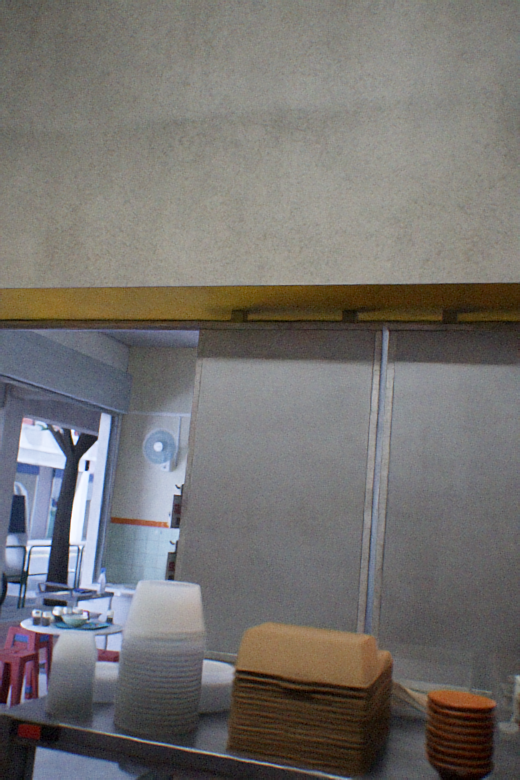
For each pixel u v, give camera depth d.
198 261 1.616
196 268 1.614
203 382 1.733
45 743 1.066
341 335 1.656
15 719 1.062
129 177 1.705
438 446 1.553
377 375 1.617
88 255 1.701
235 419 1.694
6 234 1.778
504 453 1.513
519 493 1.491
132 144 1.718
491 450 1.521
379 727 1.076
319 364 1.659
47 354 7.316
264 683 1.003
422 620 1.503
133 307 1.821
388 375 1.610
